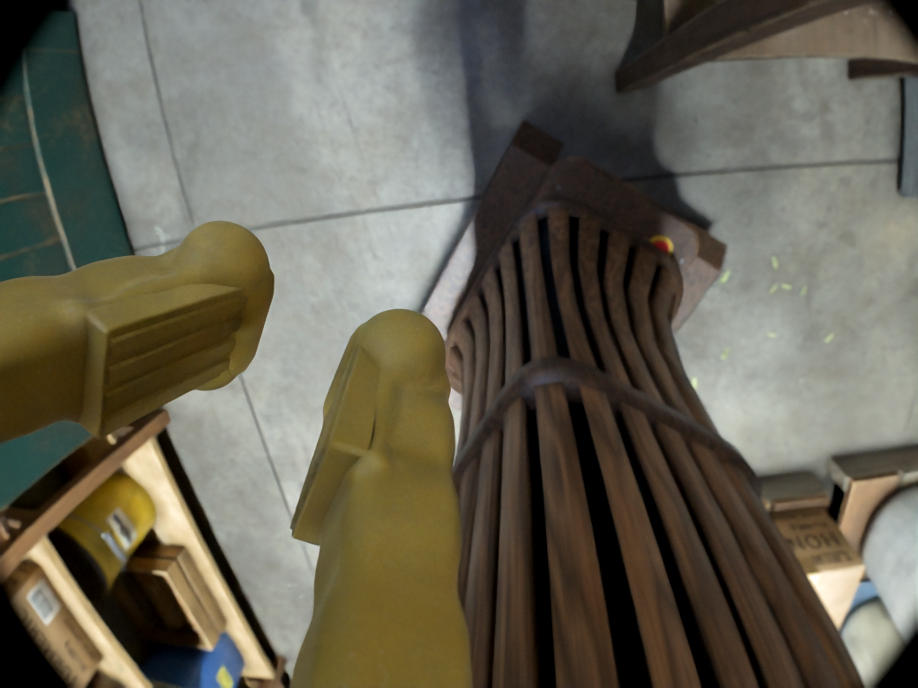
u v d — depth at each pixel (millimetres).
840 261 946
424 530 59
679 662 168
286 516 1364
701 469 352
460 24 848
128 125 966
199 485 1353
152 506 1256
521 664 179
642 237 766
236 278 84
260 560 1454
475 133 922
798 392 1070
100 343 61
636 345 532
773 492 1107
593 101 880
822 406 1078
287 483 1313
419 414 80
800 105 841
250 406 1225
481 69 876
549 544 225
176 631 1409
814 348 1025
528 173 817
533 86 880
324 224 1019
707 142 888
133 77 925
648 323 616
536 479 319
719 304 1009
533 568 231
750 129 869
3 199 739
